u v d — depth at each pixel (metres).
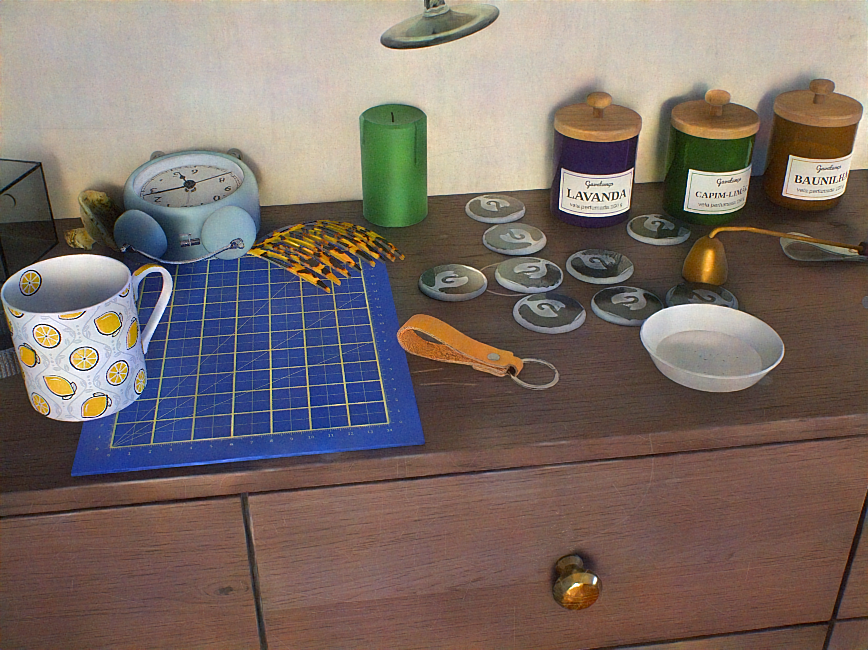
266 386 0.710
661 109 0.982
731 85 0.980
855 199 0.981
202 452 0.647
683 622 0.769
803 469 0.704
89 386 0.659
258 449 0.650
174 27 0.877
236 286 0.831
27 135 0.907
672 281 0.843
